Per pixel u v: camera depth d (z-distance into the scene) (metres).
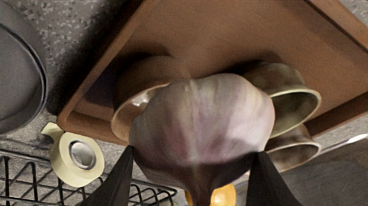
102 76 0.228
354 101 0.274
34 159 0.305
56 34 0.198
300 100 0.222
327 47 0.217
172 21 0.188
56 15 0.186
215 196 0.373
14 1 0.176
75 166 0.281
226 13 0.186
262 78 0.206
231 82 0.108
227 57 0.219
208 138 0.110
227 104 0.106
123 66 0.220
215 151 0.112
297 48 0.215
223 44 0.208
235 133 0.107
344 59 0.229
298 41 0.210
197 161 0.116
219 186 0.126
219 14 0.186
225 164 0.116
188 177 0.121
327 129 0.293
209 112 0.108
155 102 0.121
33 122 0.285
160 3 0.177
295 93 0.226
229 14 0.187
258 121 0.109
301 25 0.198
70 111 0.240
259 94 0.111
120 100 0.200
